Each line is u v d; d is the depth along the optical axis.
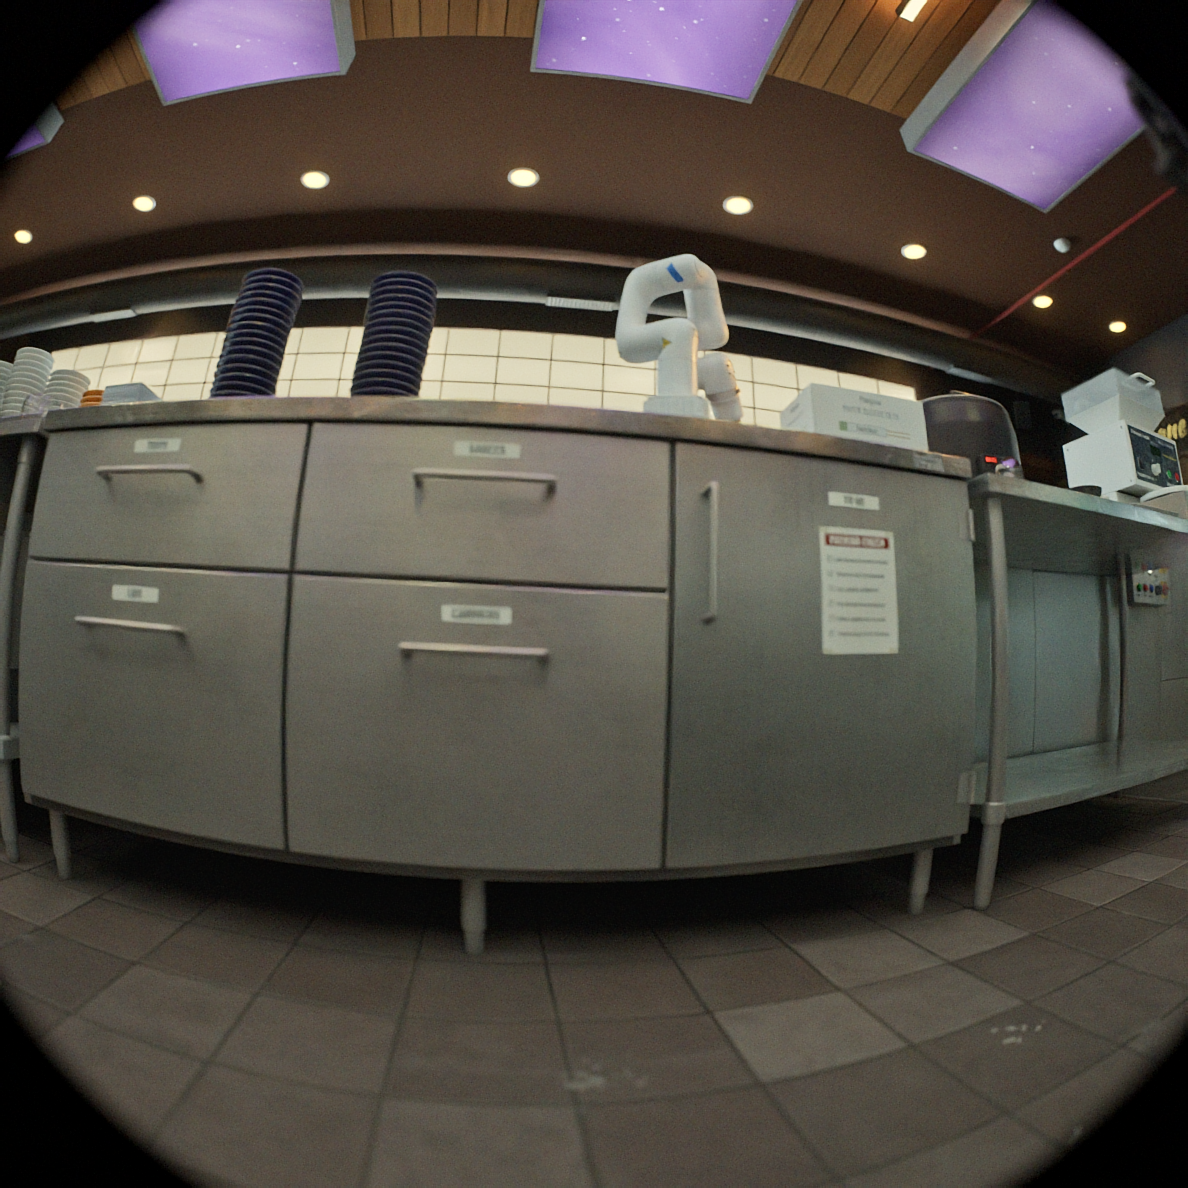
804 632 1.047
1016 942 0.844
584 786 0.961
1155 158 1.856
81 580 0.865
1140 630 1.955
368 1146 0.408
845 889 1.297
